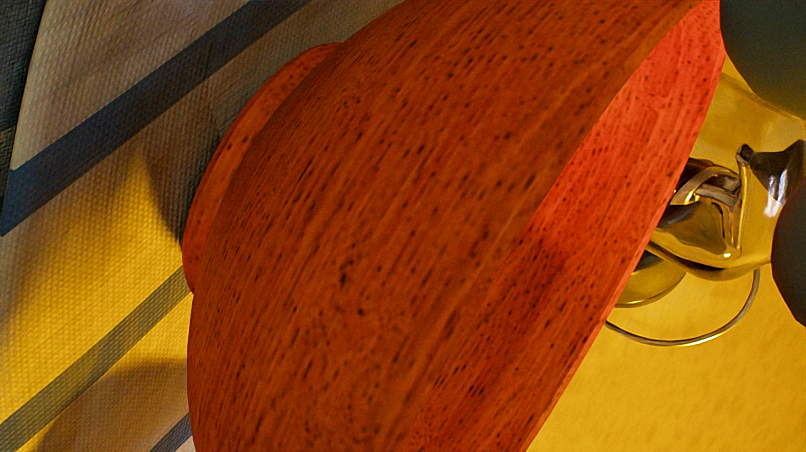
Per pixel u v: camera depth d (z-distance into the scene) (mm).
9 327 187
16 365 194
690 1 186
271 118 203
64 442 222
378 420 165
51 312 196
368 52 188
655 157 260
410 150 170
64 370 209
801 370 541
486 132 167
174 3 181
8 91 160
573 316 274
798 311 163
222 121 213
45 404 209
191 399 198
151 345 234
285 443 173
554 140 165
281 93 211
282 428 173
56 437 219
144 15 176
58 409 214
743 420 562
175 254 223
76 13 162
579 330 274
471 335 273
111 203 195
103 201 192
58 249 187
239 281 182
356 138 175
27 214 174
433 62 177
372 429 165
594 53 172
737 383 557
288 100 200
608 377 586
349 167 174
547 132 165
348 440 167
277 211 180
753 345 548
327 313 169
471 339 273
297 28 219
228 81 208
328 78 190
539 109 167
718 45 231
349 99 181
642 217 267
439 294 162
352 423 166
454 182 165
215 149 216
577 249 272
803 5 132
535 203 163
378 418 165
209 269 194
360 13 238
